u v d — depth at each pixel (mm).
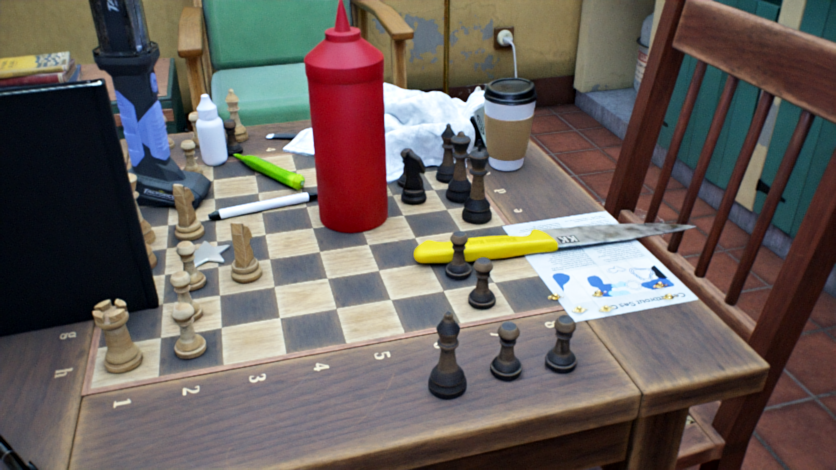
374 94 709
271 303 663
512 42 3021
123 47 738
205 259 723
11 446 513
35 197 574
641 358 591
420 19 2881
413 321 637
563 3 3010
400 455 517
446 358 541
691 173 2463
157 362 592
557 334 568
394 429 524
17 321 620
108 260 620
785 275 786
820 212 742
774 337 802
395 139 886
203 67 2505
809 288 777
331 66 681
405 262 722
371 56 696
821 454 1456
